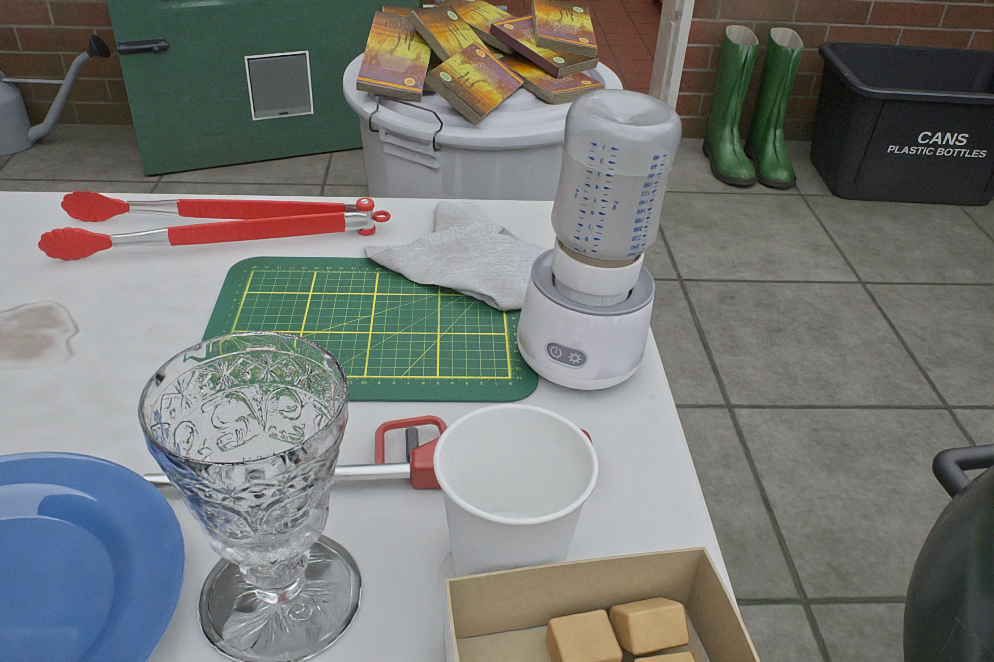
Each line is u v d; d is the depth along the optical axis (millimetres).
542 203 798
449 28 1445
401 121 1354
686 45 2508
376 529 481
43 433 530
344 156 2479
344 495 501
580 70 1488
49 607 424
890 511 1466
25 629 413
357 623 432
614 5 3828
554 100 1403
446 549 472
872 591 1331
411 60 1414
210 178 2336
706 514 503
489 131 1334
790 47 2443
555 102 1406
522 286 671
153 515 459
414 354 604
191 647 417
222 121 2311
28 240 709
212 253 705
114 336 611
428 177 1410
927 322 1930
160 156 2300
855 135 2270
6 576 437
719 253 2133
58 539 457
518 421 452
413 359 600
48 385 566
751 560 1370
